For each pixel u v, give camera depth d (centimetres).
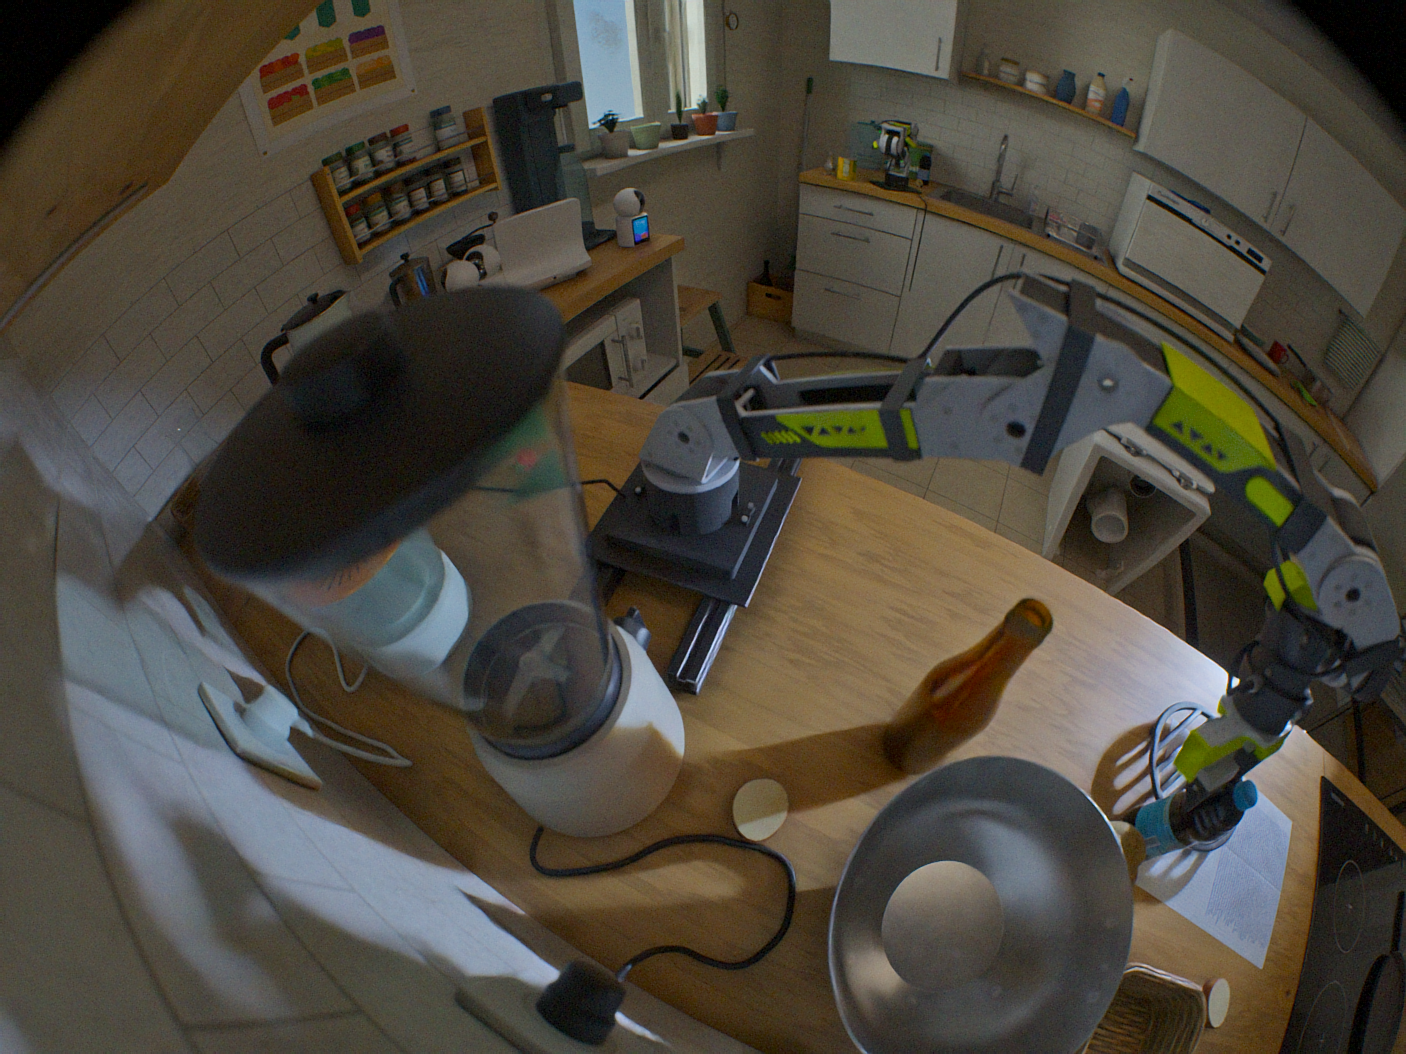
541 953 31.5
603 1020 19.1
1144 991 30.7
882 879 38.9
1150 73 53.8
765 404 40.1
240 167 36.2
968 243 144.0
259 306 59.9
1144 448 112.7
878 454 31.8
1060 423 21.9
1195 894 35.8
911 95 127.2
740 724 47.5
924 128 139.8
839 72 130.4
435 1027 13.8
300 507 10.6
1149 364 17.2
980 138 131.0
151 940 6.2
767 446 37.0
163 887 8.2
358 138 52.8
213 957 8.0
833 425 31.8
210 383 58.9
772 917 39.6
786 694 48.8
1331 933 27.4
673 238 105.5
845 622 52.1
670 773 42.2
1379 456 76.6
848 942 35.6
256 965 9.4
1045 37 68.9
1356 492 91.7
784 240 229.5
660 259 104.1
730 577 50.2
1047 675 48.6
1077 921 32.6
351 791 36.6
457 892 32.6
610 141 96.7
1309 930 29.2
